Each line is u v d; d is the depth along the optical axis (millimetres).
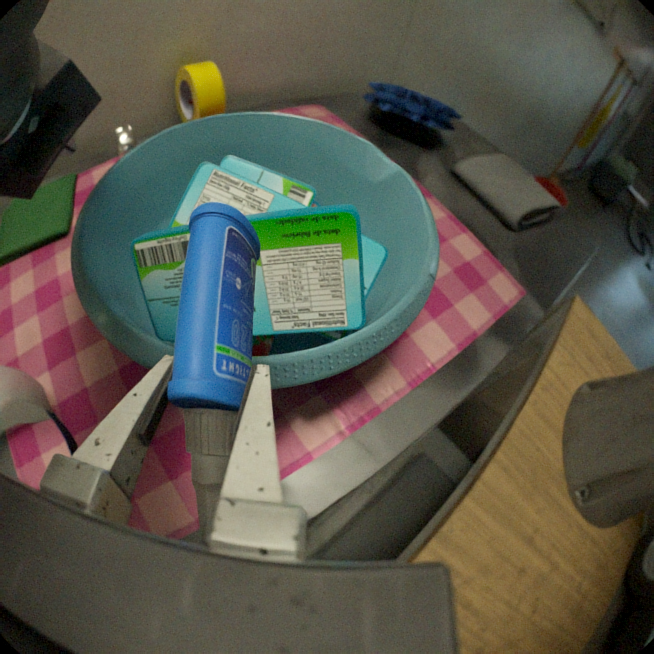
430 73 791
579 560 284
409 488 909
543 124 1503
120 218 274
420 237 278
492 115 1160
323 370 203
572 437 354
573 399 395
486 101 1050
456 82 877
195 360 88
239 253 108
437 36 663
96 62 329
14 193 164
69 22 232
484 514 311
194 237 101
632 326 1916
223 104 457
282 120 335
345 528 874
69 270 339
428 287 248
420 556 281
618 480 279
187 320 91
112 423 75
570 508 322
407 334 379
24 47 66
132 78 402
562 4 636
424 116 537
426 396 347
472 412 1340
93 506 53
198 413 92
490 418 1340
